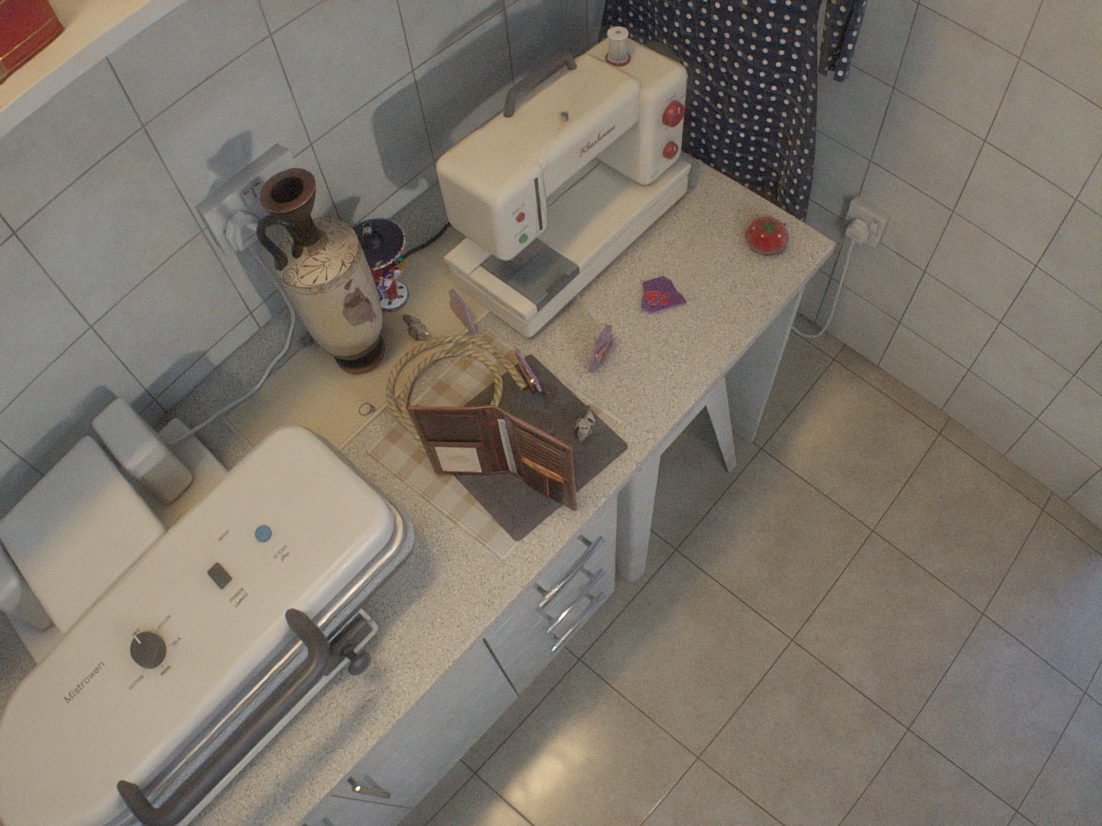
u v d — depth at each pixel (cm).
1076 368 157.6
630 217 125.9
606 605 182.6
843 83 152.1
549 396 120.0
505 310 121.9
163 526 94.8
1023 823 153.2
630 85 110.6
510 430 100.9
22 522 94.3
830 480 194.1
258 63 97.6
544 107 108.5
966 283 166.0
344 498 93.9
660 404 119.2
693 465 197.5
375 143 124.2
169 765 84.2
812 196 181.8
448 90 129.5
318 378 123.3
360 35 107.9
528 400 119.8
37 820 76.2
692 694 172.5
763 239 128.3
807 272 129.2
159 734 81.3
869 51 141.9
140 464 100.2
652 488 161.2
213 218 104.0
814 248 131.4
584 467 114.6
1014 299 158.7
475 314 127.6
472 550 110.1
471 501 113.3
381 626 105.6
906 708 168.0
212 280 114.4
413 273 131.7
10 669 102.9
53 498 95.8
